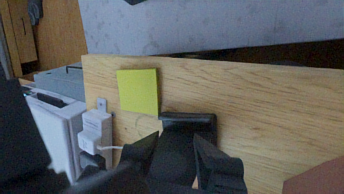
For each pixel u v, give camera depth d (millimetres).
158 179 215
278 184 182
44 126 665
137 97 301
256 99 176
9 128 56
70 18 1355
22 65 2388
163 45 395
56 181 57
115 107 365
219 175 116
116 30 480
